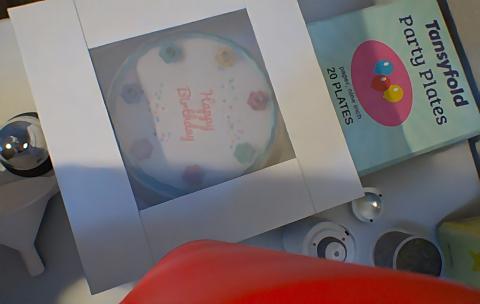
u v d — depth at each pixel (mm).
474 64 519
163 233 343
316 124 374
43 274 442
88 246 333
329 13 529
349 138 470
